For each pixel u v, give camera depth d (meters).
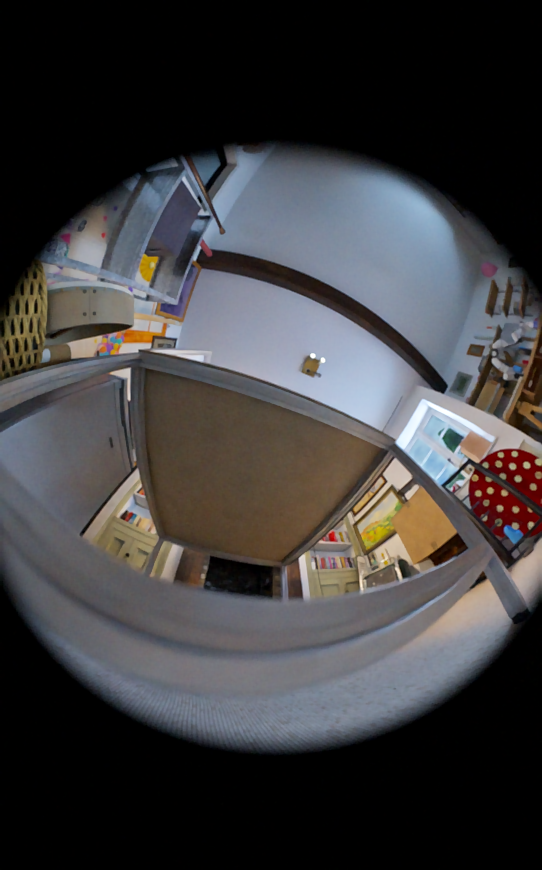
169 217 0.235
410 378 2.022
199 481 0.725
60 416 0.245
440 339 1.596
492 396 0.948
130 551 1.096
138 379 0.429
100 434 0.457
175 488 0.754
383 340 1.691
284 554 1.162
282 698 0.110
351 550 2.284
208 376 0.456
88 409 0.361
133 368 0.406
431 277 1.057
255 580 1.833
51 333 0.197
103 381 0.428
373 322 1.493
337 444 0.632
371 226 0.801
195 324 1.657
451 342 1.575
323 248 1.124
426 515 0.932
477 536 0.185
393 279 1.241
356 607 0.059
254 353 1.921
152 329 1.168
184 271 0.635
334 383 2.135
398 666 0.129
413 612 0.057
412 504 1.104
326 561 1.932
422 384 2.053
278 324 1.727
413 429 2.150
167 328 1.387
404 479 1.933
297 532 0.970
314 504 0.821
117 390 0.491
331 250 1.131
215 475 0.705
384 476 2.335
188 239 0.492
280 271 1.218
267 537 0.997
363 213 0.684
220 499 0.790
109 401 0.463
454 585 0.072
